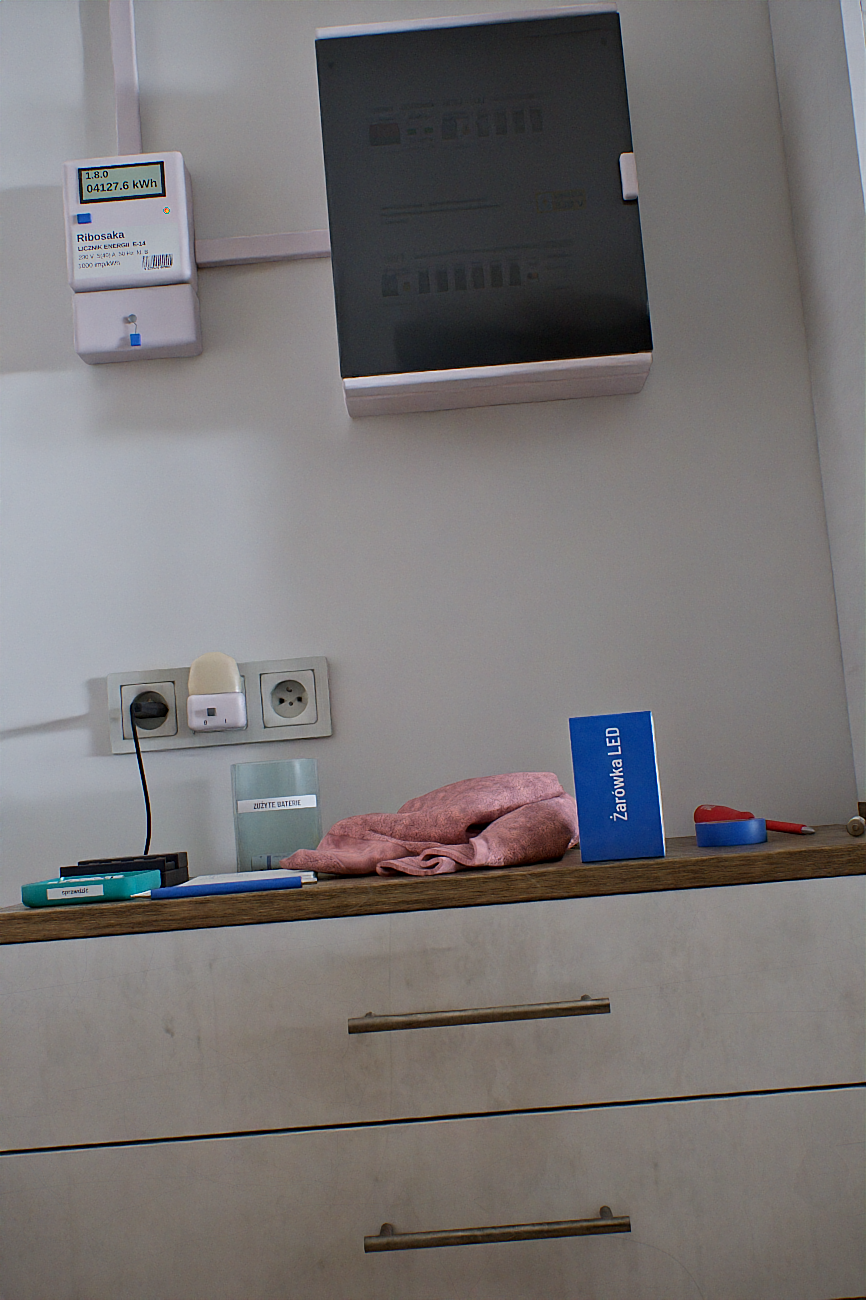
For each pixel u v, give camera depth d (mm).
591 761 1086
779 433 1448
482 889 1047
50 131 1497
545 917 1048
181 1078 1041
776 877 1043
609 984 1042
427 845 1155
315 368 1465
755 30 1493
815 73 1344
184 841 1417
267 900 1049
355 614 1437
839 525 1390
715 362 1457
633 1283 1020
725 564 1435
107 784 1425
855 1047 1033
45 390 1468
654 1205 1025
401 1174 1031
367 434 1456
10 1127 1040
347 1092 1038
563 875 1047
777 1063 1033
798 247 1454
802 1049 1034
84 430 1463
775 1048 1035
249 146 1491
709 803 1410
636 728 1082
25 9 1512
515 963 1045
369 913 1065
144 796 1376
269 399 1462
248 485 1453
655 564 1436
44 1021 1047
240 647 1436
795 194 1448
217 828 1418
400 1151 1032
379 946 1048
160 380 1467
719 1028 1037
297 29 1503
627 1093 1033
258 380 1465
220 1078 1040
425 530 1445
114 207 1426
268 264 1477
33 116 1499
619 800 1079
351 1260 1025
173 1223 1030
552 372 1356
